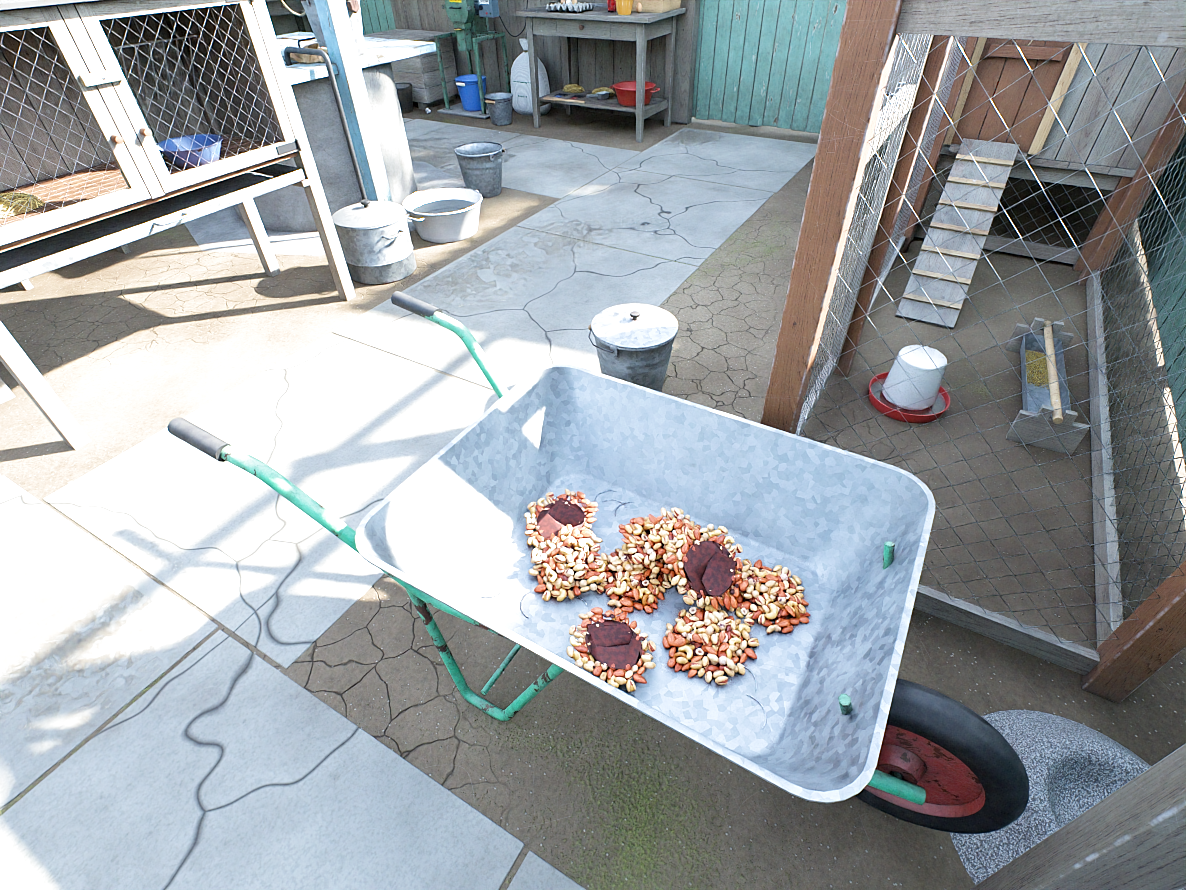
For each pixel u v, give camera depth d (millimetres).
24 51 1946
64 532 1696
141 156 1860
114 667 1385
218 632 1447
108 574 1583
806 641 1059
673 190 3690
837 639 982
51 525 1716
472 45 4970
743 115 4686
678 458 1259
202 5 1870
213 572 1581
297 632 1444
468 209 3063
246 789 1184
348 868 1083
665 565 1138
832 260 1044
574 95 4783
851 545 1123
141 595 1532
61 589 1550
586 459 1368
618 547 1224
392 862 1088
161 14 2221
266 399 2150
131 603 1514
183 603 1512
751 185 3731
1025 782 914
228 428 2031
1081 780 1109
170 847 1112
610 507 1306
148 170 1888
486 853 1096
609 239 3152
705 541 1108
